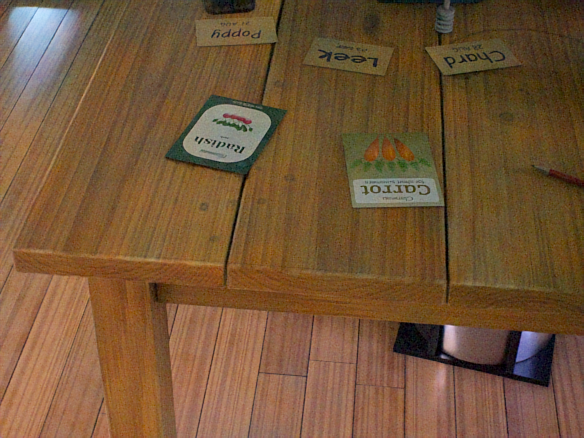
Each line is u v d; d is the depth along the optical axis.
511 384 1.737
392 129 1.016
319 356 1.785
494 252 0.872
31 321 1.845
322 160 0.974
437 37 1.161
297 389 1.724
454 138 1.004
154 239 0.882
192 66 1.107
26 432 1.650
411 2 1.224
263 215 0.908
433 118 1.032
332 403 1.701
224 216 0.908
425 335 1.793
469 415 1.684
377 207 0.919
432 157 0.976
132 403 1.053
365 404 1.700
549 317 0.947
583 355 1.792
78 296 1.897
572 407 1.700
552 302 0.844
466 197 0.931
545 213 0.914
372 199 0.925
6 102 2.407
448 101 1.056
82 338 1.813
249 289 0.870
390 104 1.051
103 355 1.013
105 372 1.028
